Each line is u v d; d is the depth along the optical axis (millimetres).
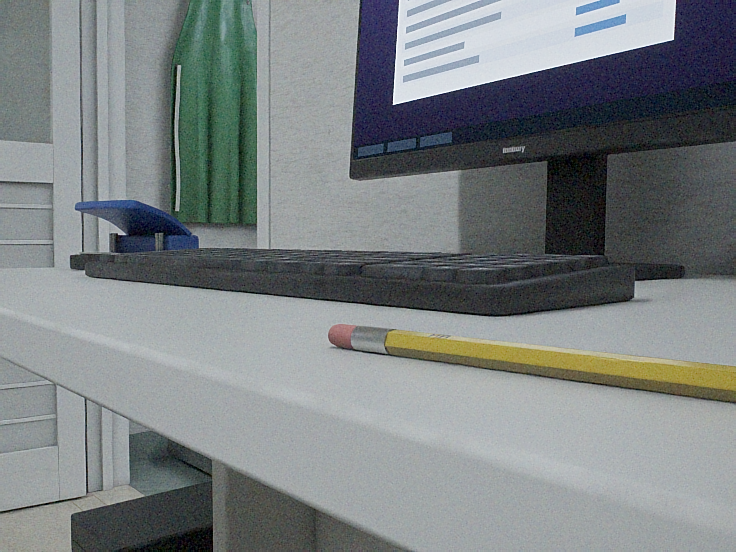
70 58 2017
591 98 603
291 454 157
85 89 2087
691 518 90
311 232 1260
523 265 348
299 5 1267
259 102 1365
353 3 1156
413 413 137
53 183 2008
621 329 269
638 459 108
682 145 549
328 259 446
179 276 502
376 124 841
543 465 108
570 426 128
